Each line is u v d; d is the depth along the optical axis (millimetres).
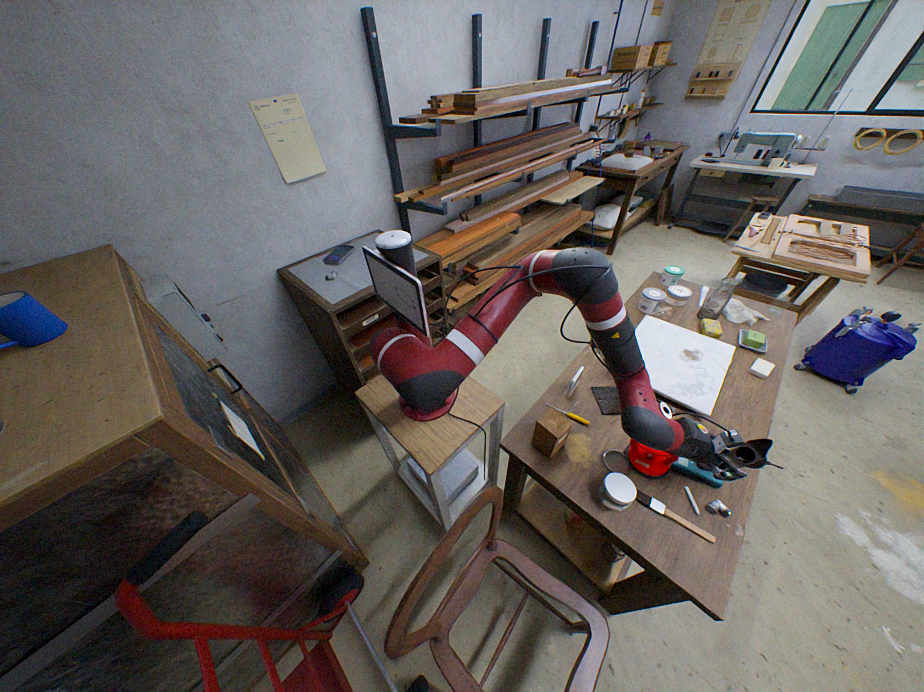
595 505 837
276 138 1246
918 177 2683
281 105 1210
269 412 1833
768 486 1525
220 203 1213
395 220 1854
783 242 2077
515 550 1009
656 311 1445
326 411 2030
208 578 708
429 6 1437
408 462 1474
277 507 761
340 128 1402
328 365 1996
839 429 1726
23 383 541
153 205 1081
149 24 903
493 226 1996
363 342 1475
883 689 1030
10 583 435
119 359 575
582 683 785
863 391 1902
